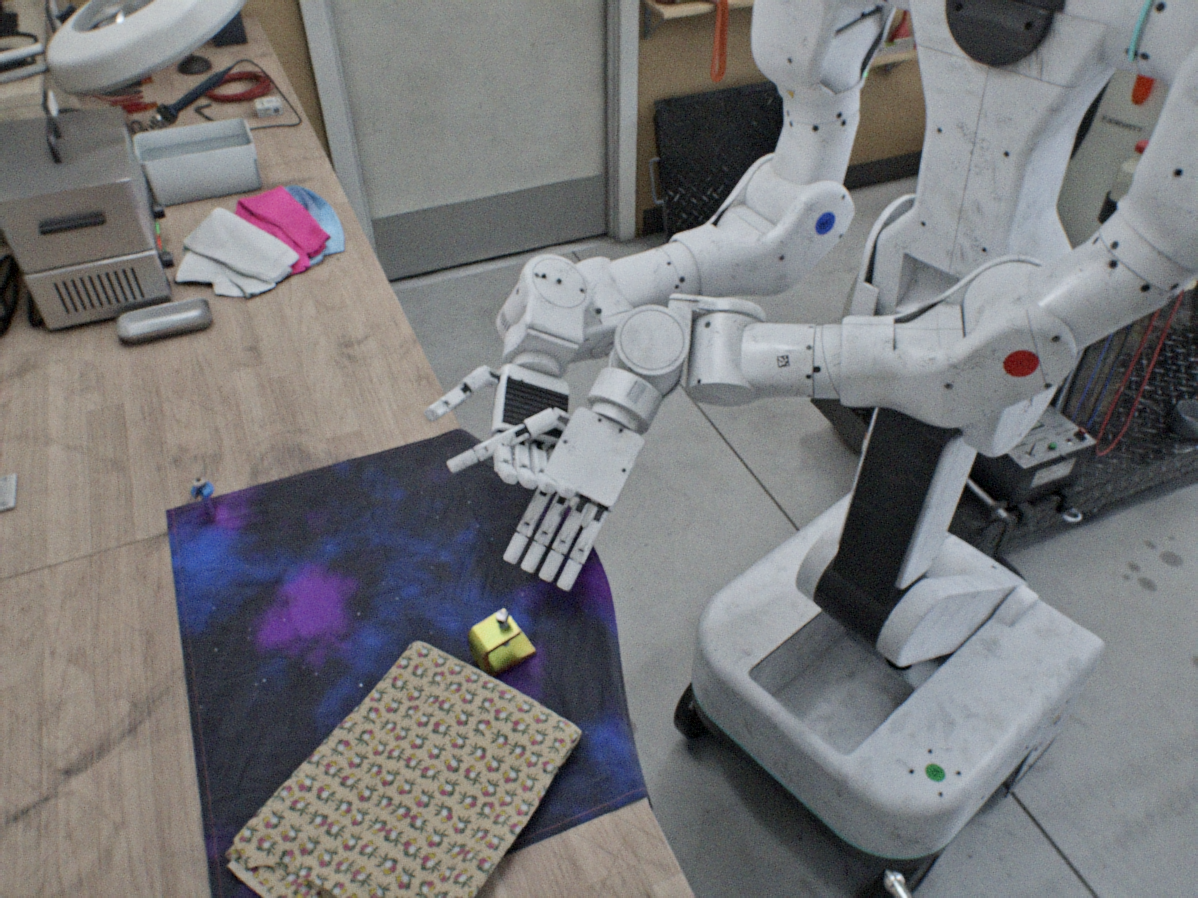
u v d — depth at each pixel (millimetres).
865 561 1334
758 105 3154
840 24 975
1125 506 2337
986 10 826
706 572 2181
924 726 1451
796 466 2451
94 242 1281
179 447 1156
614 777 823
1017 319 828
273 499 1086
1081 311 827
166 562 1016
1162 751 1834
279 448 1154
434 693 867
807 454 2486
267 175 1718
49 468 1129
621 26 2840
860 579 1356
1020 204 926
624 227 3291
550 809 803
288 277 1453
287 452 1149
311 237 1502
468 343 2872
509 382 986
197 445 1159
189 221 1588
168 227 1573
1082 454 2045
